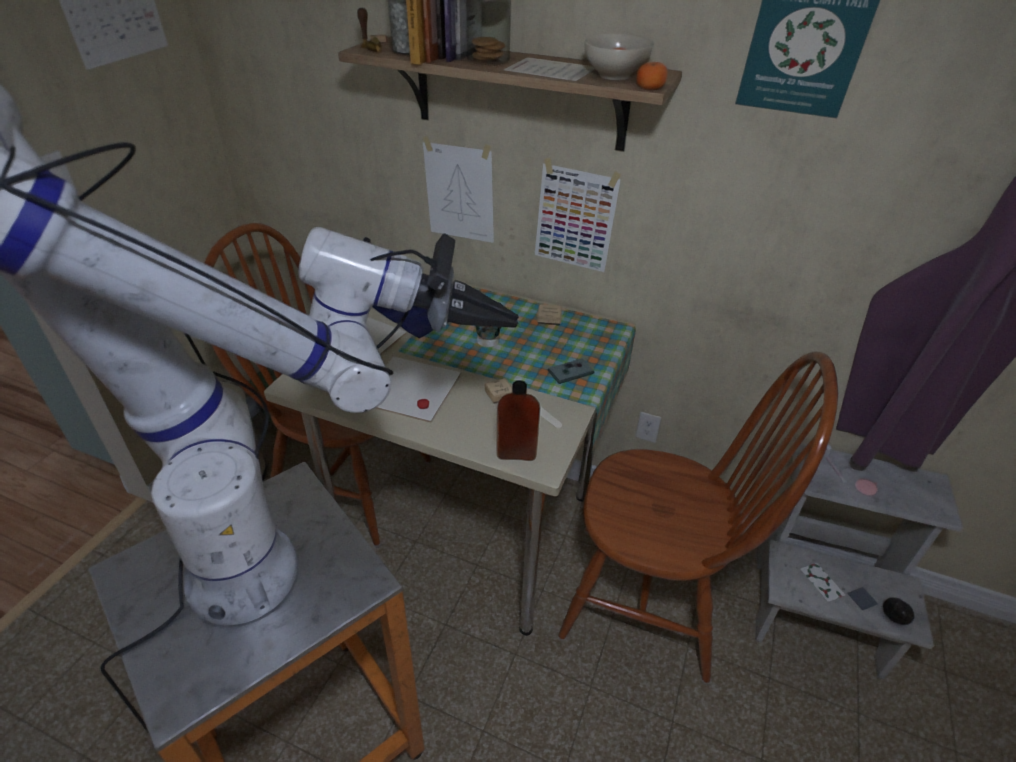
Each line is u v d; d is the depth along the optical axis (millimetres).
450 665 1867
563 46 1553
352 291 1091
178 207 2067
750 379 1880
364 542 1281
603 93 1383
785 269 1652
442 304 1104
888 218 1490
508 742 1710
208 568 1066
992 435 1692
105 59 1731
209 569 1068
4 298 2034
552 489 1417
